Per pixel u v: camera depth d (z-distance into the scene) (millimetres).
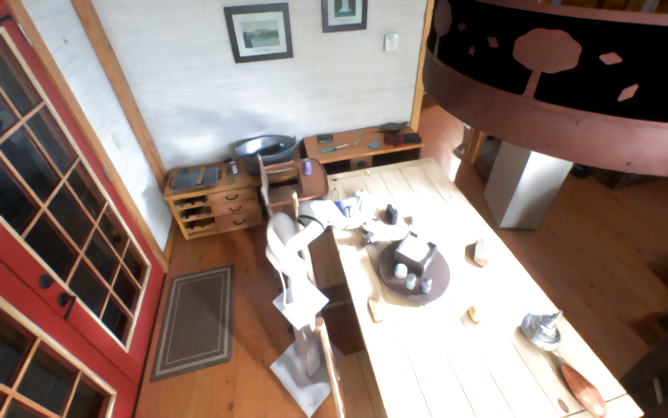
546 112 634
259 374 2083
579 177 3603
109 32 2163
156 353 2193
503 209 2917
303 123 2954
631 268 2664
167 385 2042
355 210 1356
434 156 4007
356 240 1940
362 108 3018
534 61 607
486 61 688
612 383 1315
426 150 4118
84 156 1833
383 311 1579
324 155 2781
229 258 2823
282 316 2391
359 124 3117
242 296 2528
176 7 2174
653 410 1473
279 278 2651
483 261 1747
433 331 1497
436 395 1293
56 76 1682
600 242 2886
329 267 2166
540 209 2814
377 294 1653
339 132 3088
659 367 1514
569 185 3518
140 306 2197
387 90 2971
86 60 2022
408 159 3243
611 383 1315
